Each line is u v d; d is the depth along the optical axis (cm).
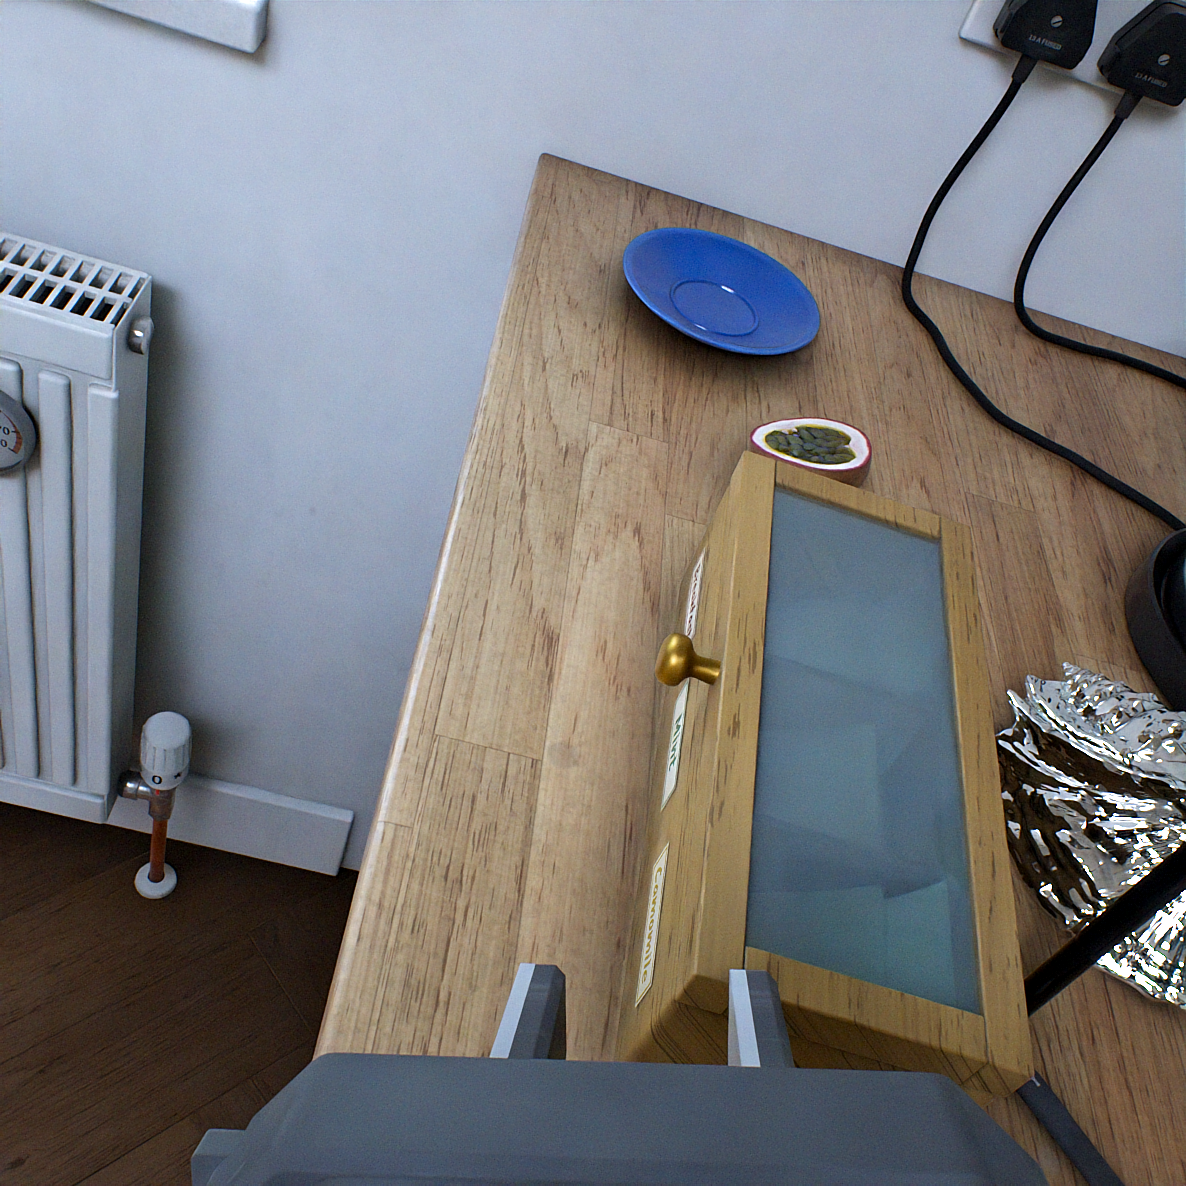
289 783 131.4
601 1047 39.0
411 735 45.1
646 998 36.9
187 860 137.3
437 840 42.4
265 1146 16.3
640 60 75.1
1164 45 68.5
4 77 79.2
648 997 36.7
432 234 84.5
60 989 124.0
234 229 85.5
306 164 81.7
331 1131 16.2
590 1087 17.1
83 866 133.4
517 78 76.5
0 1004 121.4
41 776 117.3
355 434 97.3
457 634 49.0
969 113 75.6
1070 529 66.8
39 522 93.5
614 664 50.4
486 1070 17.5
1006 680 56.7
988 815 39.7
